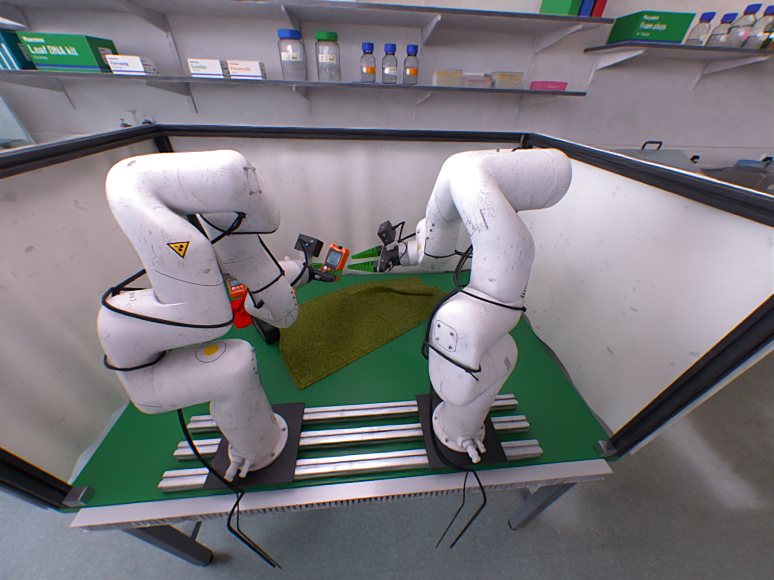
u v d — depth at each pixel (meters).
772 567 1.036
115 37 1.319
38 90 1.412
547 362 0.878
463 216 0.380
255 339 0.918
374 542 1.057
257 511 0.575
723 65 1.501
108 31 1.305
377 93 1.537
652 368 0.597
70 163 0.605
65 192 0.597
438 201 0.536
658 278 0.576
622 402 0.671
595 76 1.559
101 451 0.631
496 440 0.643
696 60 1.566
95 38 1.135
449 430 0.618
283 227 1.098
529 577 0.994
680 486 1.242
